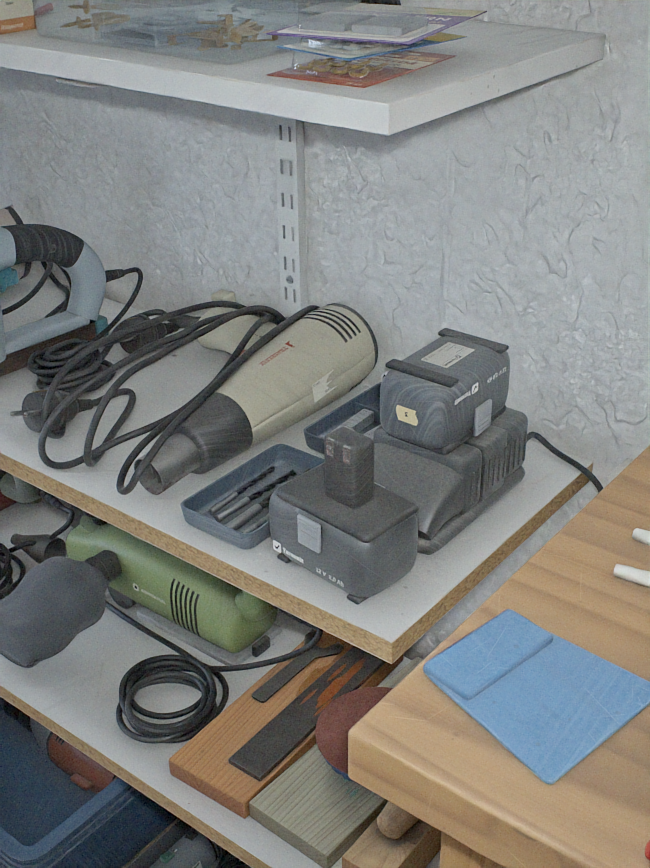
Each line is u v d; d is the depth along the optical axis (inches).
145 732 43.16
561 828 16.30
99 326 46.25
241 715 43.29
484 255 37.28
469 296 38.34
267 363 38.09
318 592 31.14
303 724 42.48
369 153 38.59
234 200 43.63
